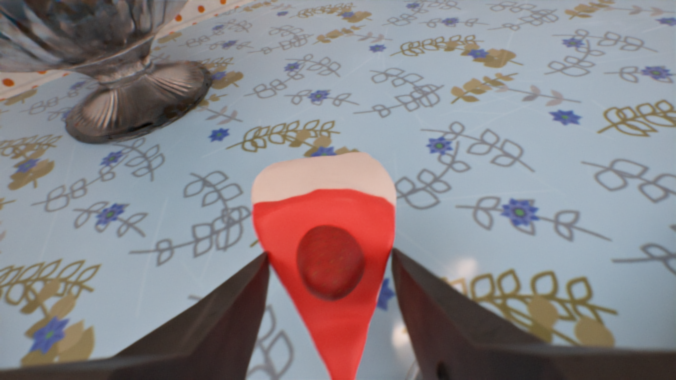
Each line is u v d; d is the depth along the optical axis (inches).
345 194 5.08
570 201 9.44
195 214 11.20
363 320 4.84
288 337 7.95
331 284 3.48
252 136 13.83
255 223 4.98
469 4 20.02
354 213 4.91
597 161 10.30
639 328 7.03
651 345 6.79
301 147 12.86
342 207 4.94
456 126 12.41
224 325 3.22
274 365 7.56
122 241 10.83
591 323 7.23
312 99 15.15
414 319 3.91
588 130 11.28
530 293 7.85
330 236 4.10
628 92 12.34
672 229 8.44
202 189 12.01
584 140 10.99
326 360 4.80
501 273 8.28
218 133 14.34
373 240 4.73
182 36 23.31
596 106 12.06
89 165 14.07
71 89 19.76
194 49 21.33
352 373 4.78
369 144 12.41
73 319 9.11
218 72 18.50
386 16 20.57
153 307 9.01
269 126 14.15
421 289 3.63
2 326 9.27
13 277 10.44
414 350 3.99
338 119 13.79
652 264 7.91
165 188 12.34
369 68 16.37
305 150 12.70
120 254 10.46
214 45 21.31
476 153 11.29
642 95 12.12
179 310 8.84
